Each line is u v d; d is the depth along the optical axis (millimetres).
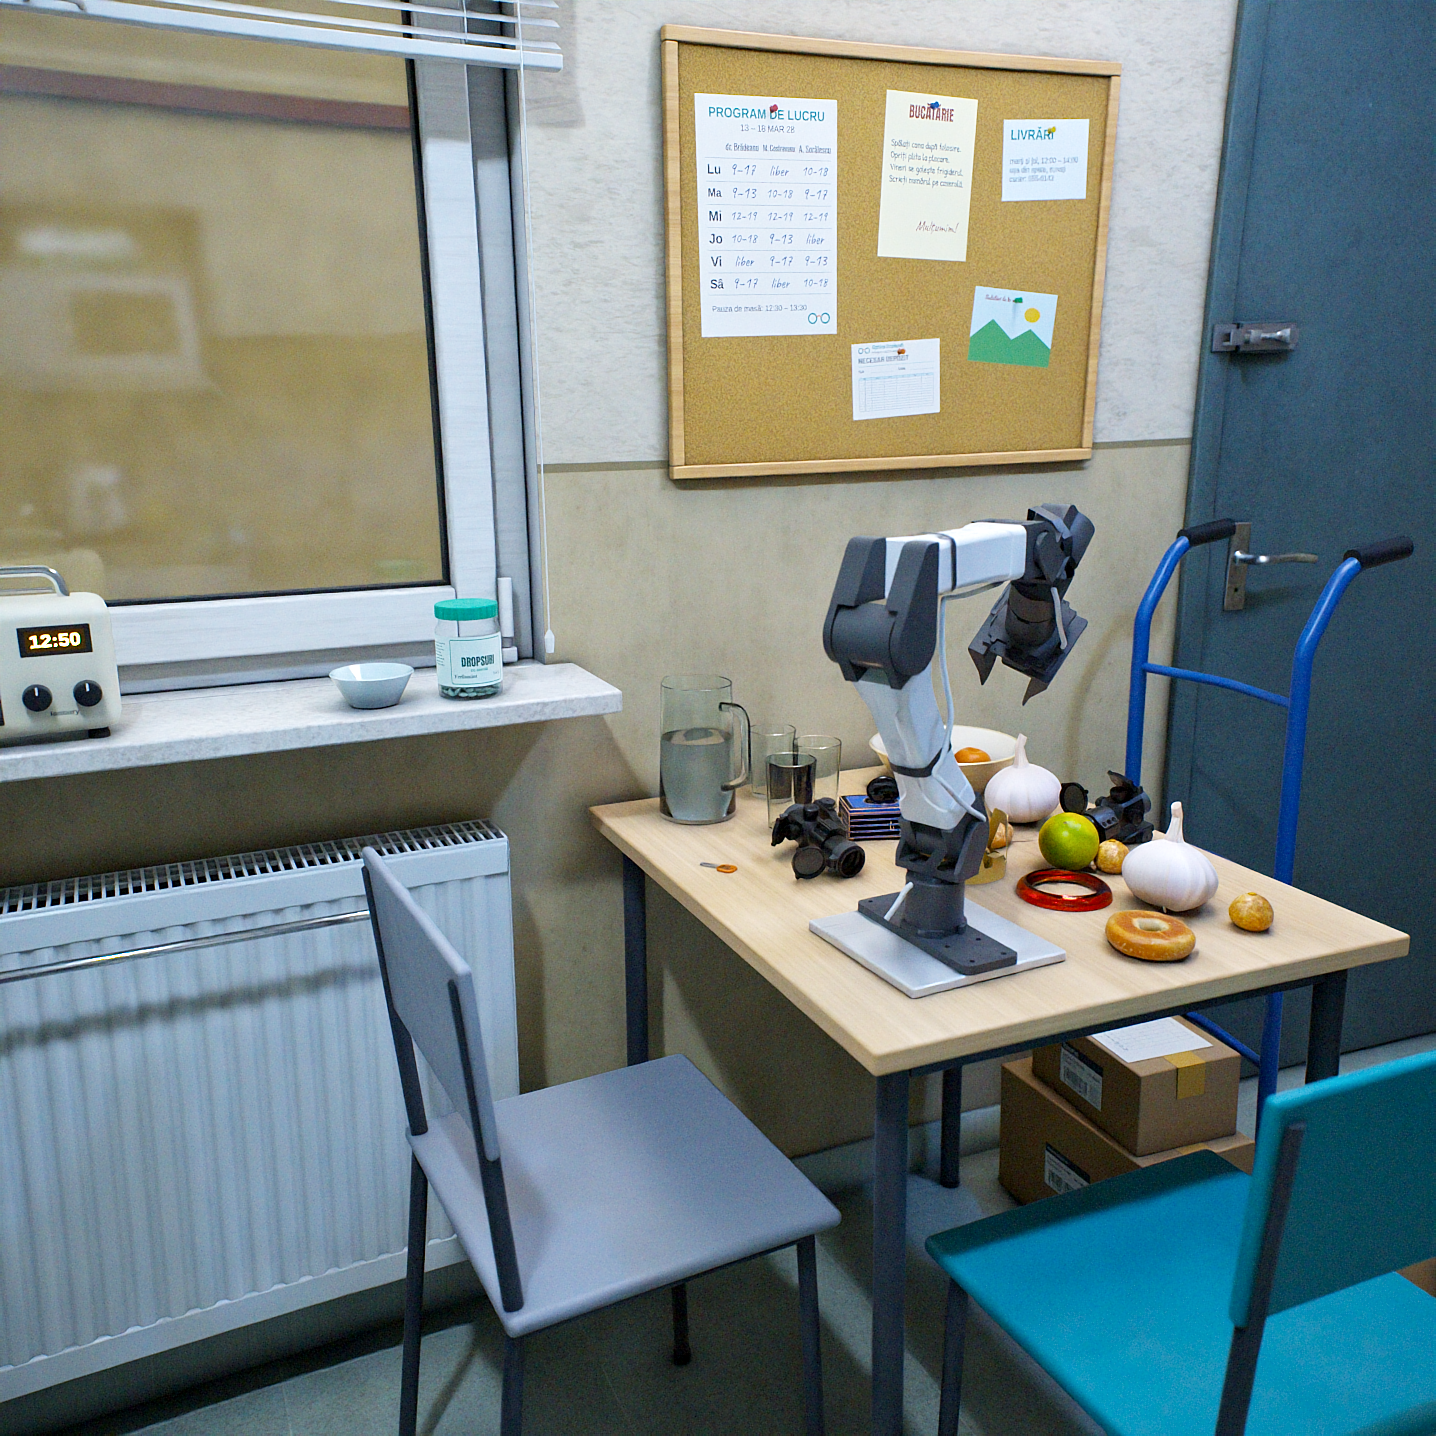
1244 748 2442
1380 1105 1040
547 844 1932
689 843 1771
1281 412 2299
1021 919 1514
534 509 1839
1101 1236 1429
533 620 1904
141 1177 1676
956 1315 1420
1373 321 2332
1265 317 2240
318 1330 1950
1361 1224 1079
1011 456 2082
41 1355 1682
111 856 1699
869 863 1691
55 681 1463
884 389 1973
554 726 1895
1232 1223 1454
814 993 1337
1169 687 2339
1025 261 2021
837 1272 2082
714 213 1812
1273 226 2204
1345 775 2558
